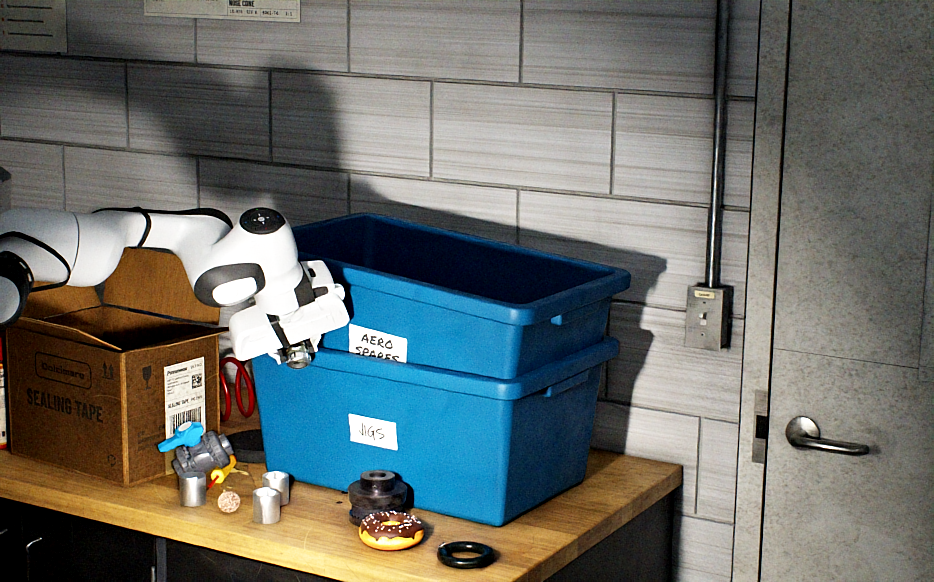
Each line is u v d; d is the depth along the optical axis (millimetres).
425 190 3298
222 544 2737
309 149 3426
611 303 3130
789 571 3039
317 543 2676
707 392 3060
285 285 2621
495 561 2608
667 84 2993
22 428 3080
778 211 2927
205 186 3585
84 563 2940
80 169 3764
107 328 3249
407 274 3153
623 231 3090
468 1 3173
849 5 2799
